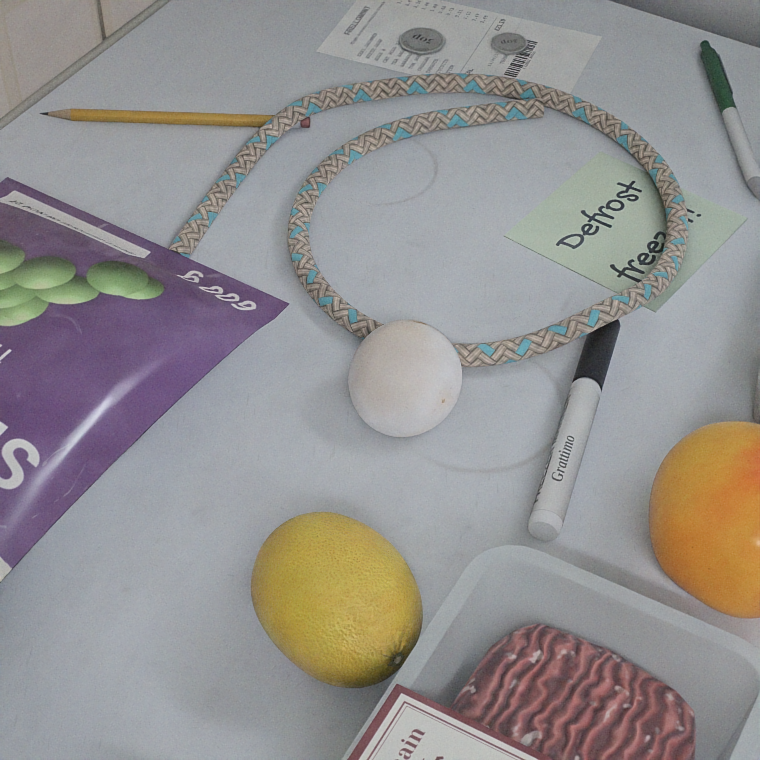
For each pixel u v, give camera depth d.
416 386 0.641
